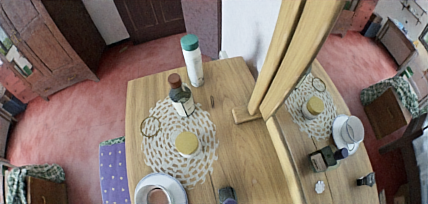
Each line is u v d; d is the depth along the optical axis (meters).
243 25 0.518
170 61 1.532
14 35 0.460
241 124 0.404
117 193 0.497
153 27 1.588
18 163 0.799
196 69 0.401
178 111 0.389
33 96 1.278
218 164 0.352
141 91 0.475
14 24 0.409
